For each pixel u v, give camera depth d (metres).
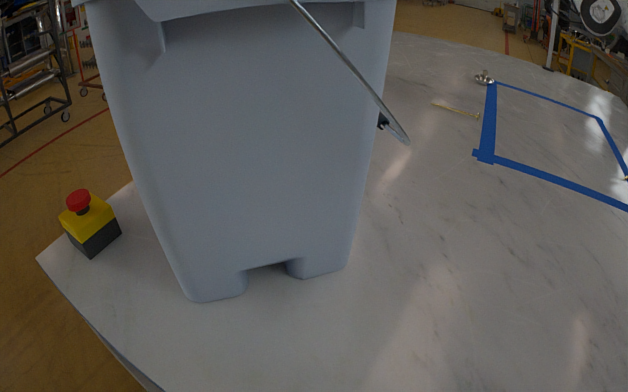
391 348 0.324
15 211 1.931
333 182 0.324
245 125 0.262
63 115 3.146
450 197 0.518
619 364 0.238
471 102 0.842
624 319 0.285
